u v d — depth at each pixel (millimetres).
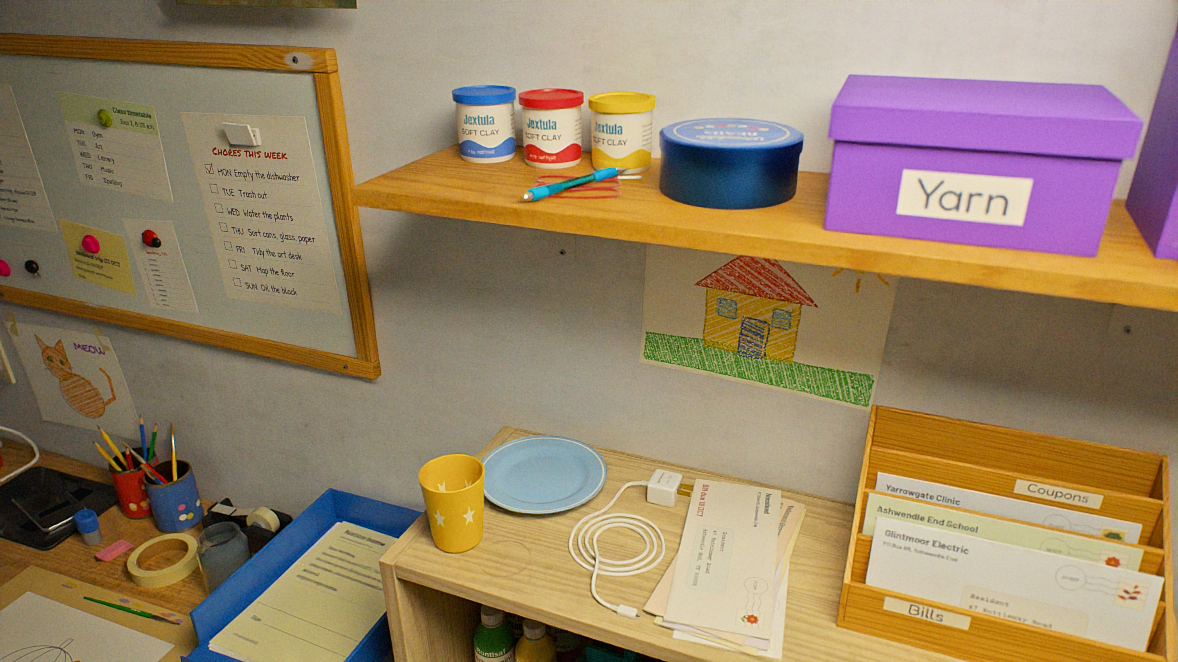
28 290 1432
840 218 662
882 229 654
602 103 804
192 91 1099
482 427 1168
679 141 721
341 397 1256
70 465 1605
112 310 1353
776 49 804
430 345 1141
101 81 1156
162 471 1433
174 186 1187
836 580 867
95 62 1145
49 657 1162
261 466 1407
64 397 1550
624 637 805
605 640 817
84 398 1526
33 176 1298
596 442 1099
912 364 885
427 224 1056
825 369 925
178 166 1167
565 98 826
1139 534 776
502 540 929
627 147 820
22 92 1228
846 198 653
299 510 1417
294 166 1084
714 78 839
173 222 1219
